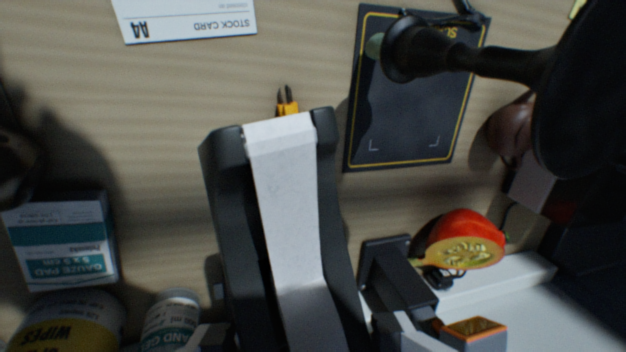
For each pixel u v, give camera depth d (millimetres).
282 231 93
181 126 316
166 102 301
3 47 244
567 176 148
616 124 141
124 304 390
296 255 101
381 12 330
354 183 426
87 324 323
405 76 280
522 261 633
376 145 406
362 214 457
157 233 361
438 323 379
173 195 346
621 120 141
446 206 513
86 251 313
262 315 112
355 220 458
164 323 350
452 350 95
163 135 314
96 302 349
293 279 105
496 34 393
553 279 705
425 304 409
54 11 245
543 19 407
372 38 313
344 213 444
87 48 262
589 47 114
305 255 103
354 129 384
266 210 86
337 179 413
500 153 444
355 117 377
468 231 430
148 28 268
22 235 285
